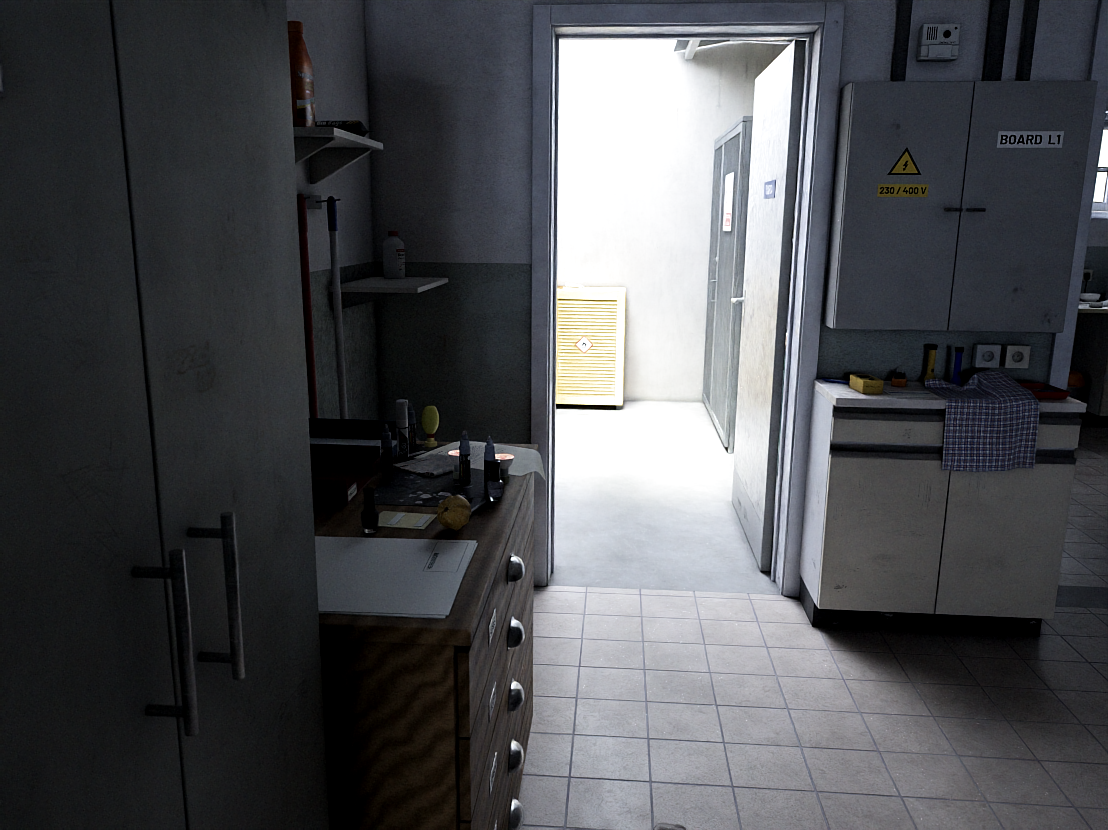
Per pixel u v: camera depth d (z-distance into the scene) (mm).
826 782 2202
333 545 1477
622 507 4295
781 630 3017
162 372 754
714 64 6289
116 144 678
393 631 1193
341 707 1233
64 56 613
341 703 1232
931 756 2315
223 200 862
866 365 3106
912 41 2870
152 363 738
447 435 3282
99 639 672
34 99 583
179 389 784
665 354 6764
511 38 2964
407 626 1193
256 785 980
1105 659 2842
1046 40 2840
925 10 2848
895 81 2835
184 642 723
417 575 1356
